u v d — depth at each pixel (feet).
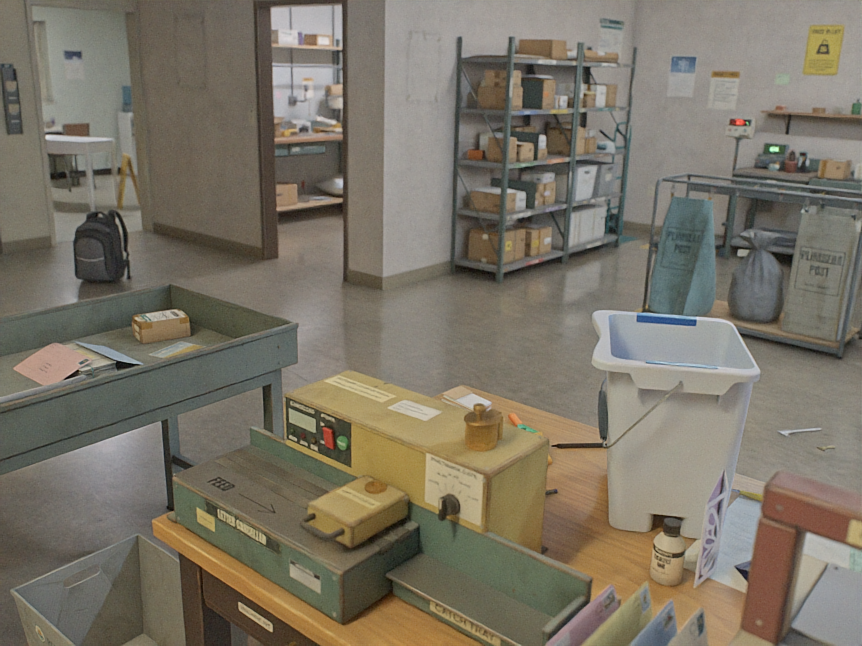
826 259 16.189
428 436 4.316
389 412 4.603
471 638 3.942
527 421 6.413
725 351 5.309
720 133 26.181
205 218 24.459
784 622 3.093
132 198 32.752
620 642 3.593
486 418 4.186
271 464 4.904
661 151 27.577
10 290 19.321
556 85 24.401
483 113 20.438
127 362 7.844
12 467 6.201
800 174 23.446
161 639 6.997
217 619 5.053
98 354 7.949
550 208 22.420
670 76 26.823
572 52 22.982
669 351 5.421
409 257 20.805
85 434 6.620
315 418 4.690
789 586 3.040
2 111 22.114
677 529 4.325
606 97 24.003
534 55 21.550
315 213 30.522
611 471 4.835
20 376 7.638
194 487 4.631
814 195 15.995
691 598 4.289
